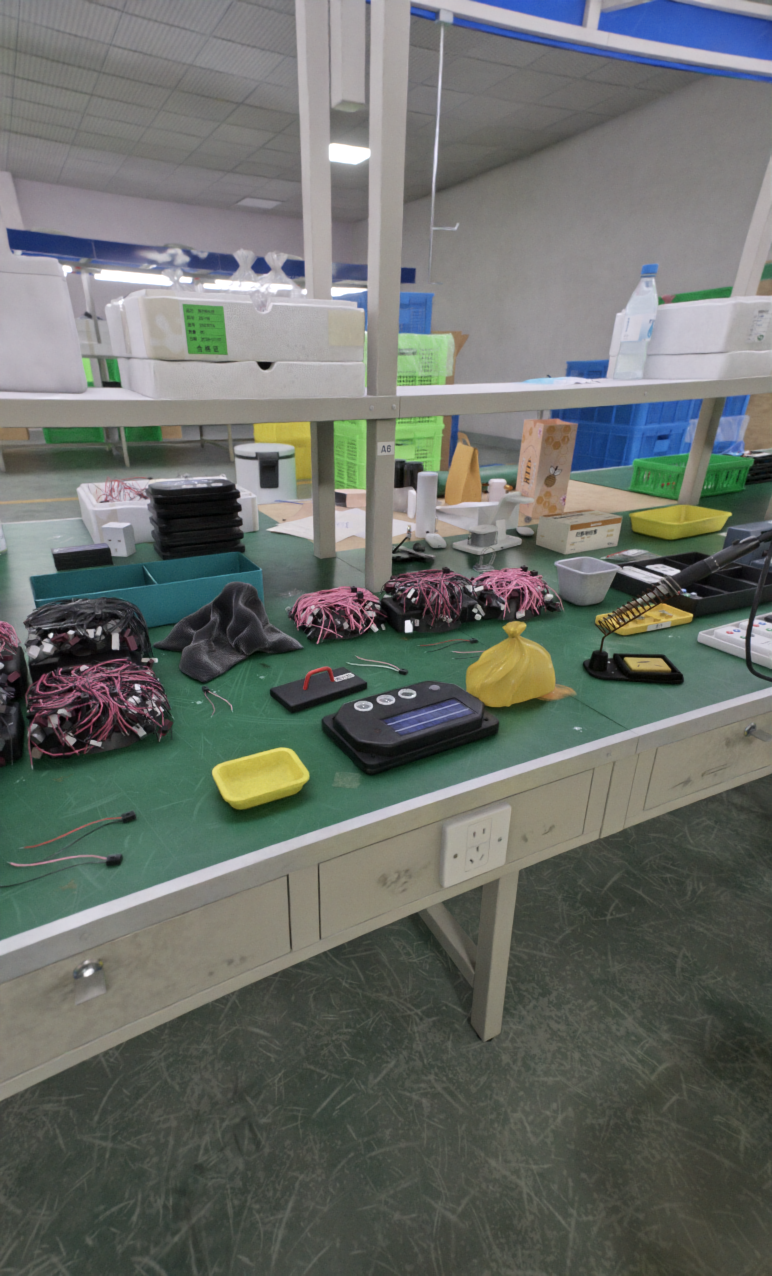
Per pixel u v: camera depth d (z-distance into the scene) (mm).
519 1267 947
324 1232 973
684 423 4148
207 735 768
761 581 828
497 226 8421
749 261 1709
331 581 1304
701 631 1069
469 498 1917
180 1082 1148
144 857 583
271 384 1008
